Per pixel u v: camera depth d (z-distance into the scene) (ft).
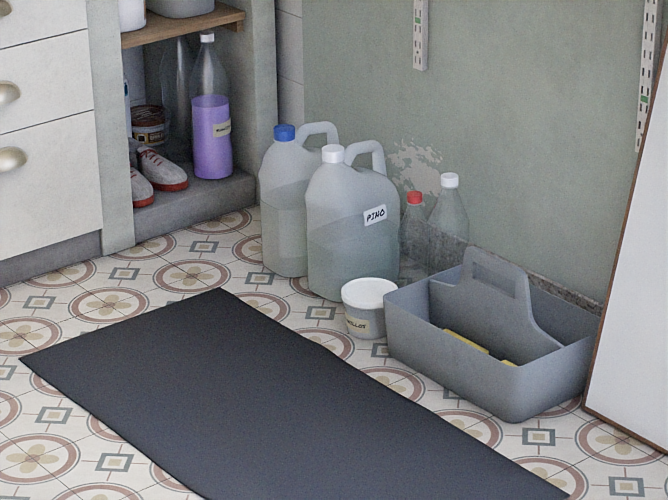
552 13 9.810
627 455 9.247
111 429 9.562
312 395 9.861
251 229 12.007
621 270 9.383
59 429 9.579
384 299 10.126
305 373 10.095
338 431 9.491
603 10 9.484
